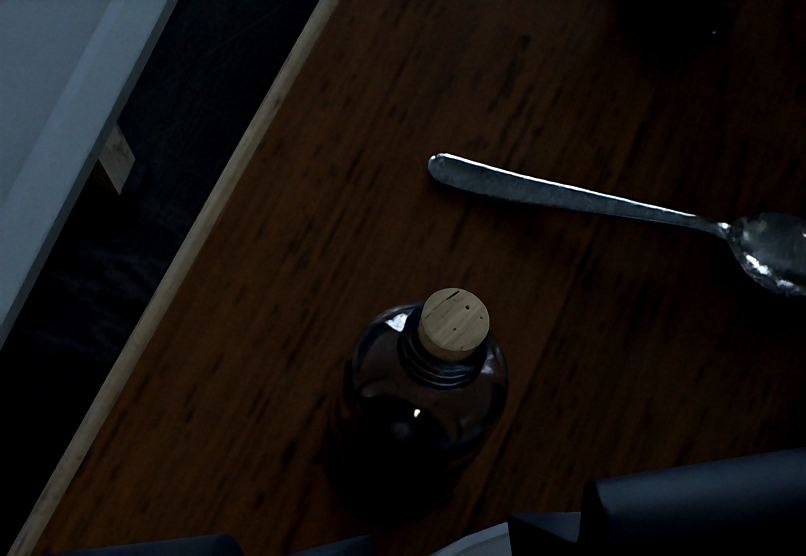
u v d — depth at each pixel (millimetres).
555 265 491
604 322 486
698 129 518
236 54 1357
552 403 473
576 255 494
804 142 523
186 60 1348
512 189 496
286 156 492
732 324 493
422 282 482
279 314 471
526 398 473
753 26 538
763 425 481
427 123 504
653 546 131
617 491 135
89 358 1233
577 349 481
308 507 450
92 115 485
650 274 495
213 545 136
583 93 517
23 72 500
